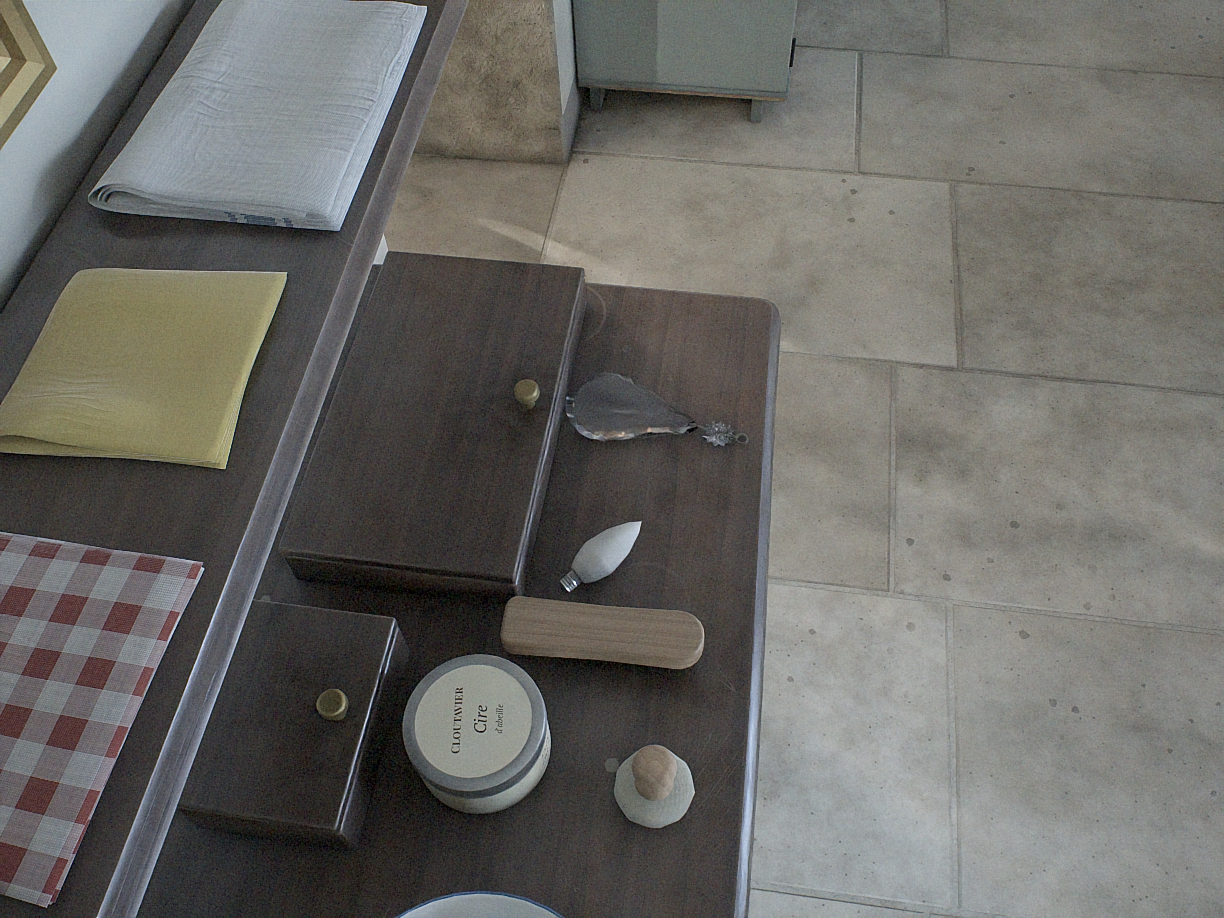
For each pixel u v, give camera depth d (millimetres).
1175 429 2022
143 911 772
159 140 686
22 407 574
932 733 1709
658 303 1087
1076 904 1557
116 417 572
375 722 806
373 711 802
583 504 956
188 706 494
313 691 798
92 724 480
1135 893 1563
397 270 1051
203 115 709
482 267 1050
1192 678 1745
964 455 2003
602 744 833
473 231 2374
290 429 580
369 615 832
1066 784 1656
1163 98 2563
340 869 786
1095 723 1709
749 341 1056
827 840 1621
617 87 2489
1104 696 1733
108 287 626
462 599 905
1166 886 1567
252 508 549
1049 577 1856
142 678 492
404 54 746
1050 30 2724
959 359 2136
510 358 984
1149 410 2048
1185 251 2279
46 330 618
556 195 2432
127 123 726
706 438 992
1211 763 1666
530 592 909
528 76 2302
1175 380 2087
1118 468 1977
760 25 2302
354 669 807
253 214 657
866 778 1672
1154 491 1947
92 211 678
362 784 790
